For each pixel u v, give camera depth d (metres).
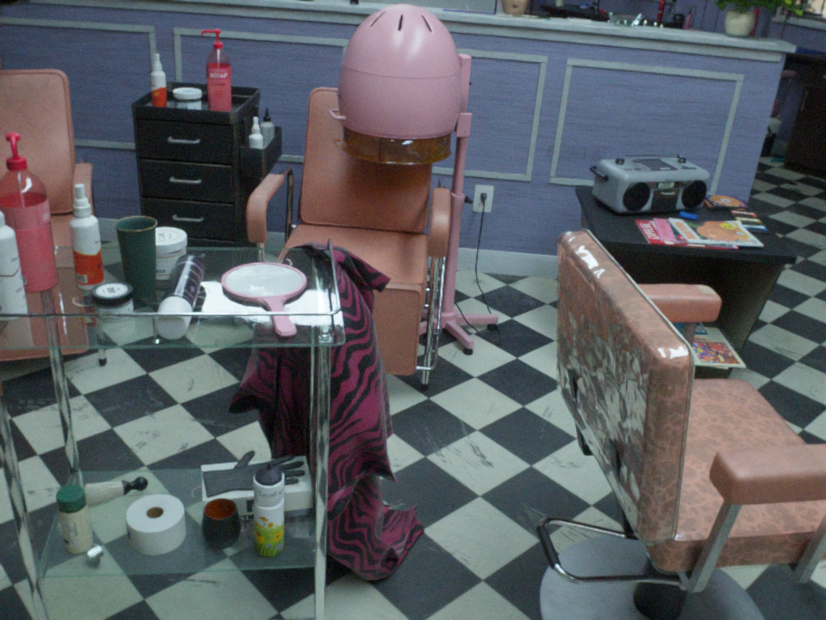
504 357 3.092
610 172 2.950
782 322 3.540
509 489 2.395
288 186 3.044
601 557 2.127
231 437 2.524
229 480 1.768
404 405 2.753
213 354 2.961
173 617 1.883
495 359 3.074
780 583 2.115
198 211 2.917
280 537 1.672
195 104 2.769
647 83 3.362
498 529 2.237
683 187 2.973
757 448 1.357
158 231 1.568
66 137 2.934
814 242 4.493
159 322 1.329
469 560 2.123
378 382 1.747
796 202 5.137
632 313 1.402
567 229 3.683
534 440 2.624
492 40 3.315
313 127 3.046
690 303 1.891
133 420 2.564
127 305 1.389
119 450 2.424
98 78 3.466
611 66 3.332
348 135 3.030
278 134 3.048
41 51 3.422
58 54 3.425
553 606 1.973
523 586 2.053
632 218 2.948
